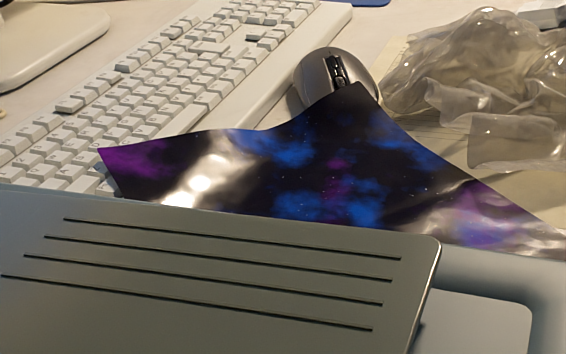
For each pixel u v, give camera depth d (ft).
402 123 1.947
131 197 1.593
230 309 0.808
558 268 0.944
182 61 2.200
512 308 0.910
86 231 0.975
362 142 1.872
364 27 2.571
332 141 1.888
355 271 0.840
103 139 1.813
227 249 0.904
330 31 2.451
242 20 2.507
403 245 0.872
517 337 0.869
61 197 1.059
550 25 2.363
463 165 1.745
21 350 0.793
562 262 0.956
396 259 0.851
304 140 1.903
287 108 2.080
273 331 0.771
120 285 0.868
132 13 2.885
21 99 2.265
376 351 0.731
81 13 2.751
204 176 1.711
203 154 1.768
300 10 2.529
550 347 0.833
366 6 2.743
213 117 1.937
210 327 0.787
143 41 2.398
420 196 1.640
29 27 2.653
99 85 2.077
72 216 1.011
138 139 1.807
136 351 0.770
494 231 1.517
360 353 0.731
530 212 1.566
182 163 1.725
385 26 2.562
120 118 1.926
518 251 1.457
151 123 1.882
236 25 2.466
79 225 0.990
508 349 0.854
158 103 1.970
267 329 0.774
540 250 1.455
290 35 2.399
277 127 1.939
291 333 0.765
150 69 2.166
